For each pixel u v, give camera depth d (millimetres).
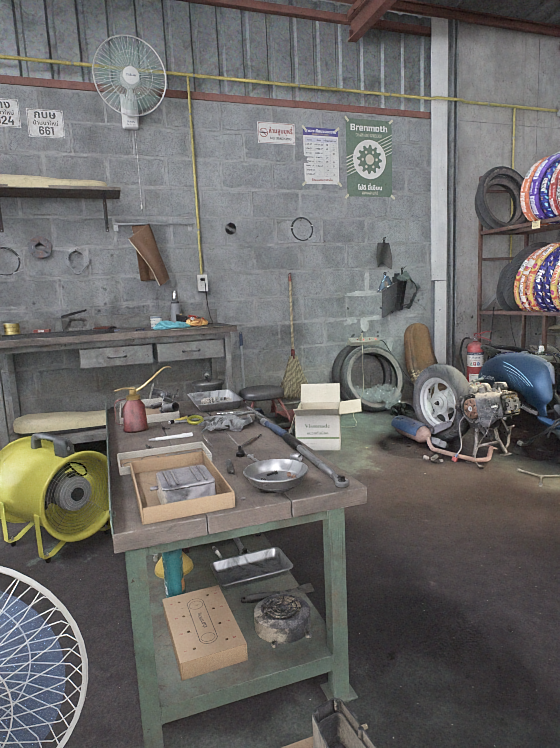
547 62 4535
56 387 3524
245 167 3758
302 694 1244
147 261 3470
